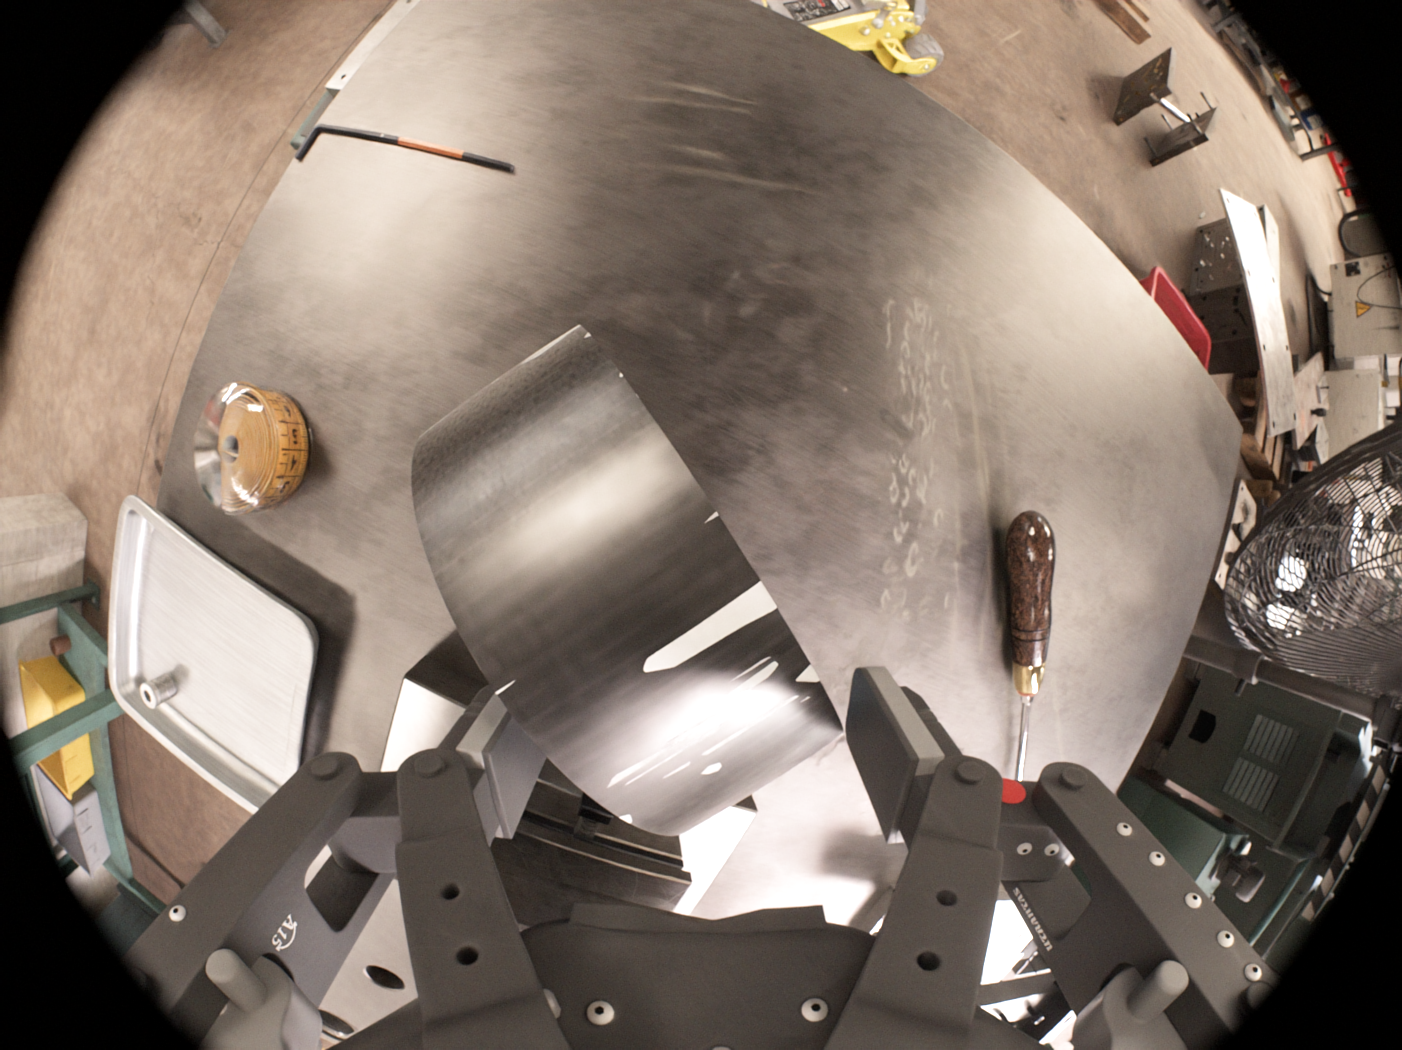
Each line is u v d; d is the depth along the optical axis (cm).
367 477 20.2
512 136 19.4
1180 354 27.0
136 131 58.4
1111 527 26.9
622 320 21.3
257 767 19.9
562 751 8.1
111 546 74.9
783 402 22.7
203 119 65.5
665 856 18.5
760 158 21.3
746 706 8.8
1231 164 120.1
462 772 6.7
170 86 58.7
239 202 73.5
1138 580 27.9
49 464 66.1
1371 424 96.3
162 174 65.2
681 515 8.2
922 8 74.4
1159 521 27.8
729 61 20.4
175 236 70.1
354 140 17.8
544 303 20.7
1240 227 77.3
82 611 73.1
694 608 8.2
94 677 62.4
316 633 19.7
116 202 61.7
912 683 25.4
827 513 23.6
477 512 8.5
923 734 8.1
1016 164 23.4
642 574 8.1
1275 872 110.1
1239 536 108.0
